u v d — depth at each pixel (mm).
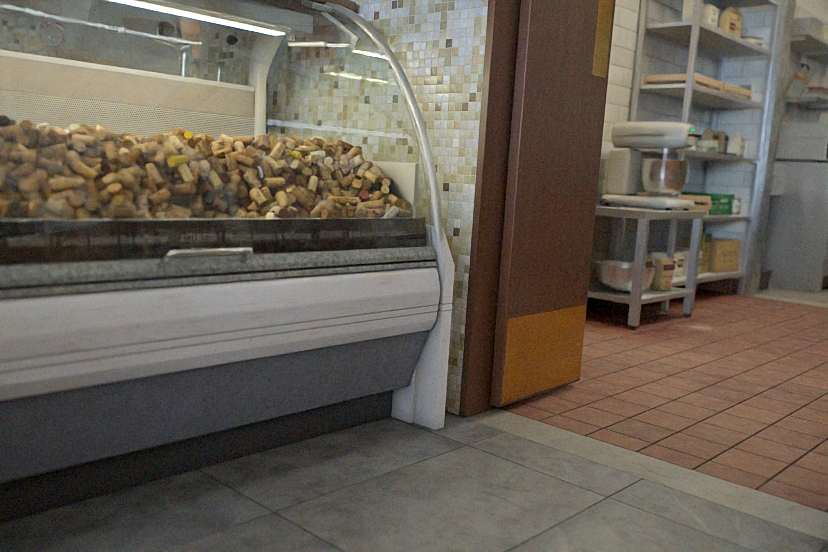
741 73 4997
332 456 1828
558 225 2325
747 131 4993
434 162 2190
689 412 2361
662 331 3637
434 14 2154
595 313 4025
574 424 2176
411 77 2229
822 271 5438
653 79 4247
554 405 2346
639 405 2402
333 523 1487
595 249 4258
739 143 4803
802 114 6318
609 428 2161
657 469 1874
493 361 2222
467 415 2180
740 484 1814
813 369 3046
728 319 4083
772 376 2887
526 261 2219
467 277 2135
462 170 2122
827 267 5475
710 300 4731
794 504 1718
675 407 2405
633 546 1471
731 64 5034
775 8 4785
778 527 1596
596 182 2464
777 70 4845
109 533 1399
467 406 2174
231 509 1521
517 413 2245
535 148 2170
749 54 4852
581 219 2425
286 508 1539
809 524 1619
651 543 1488
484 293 2157
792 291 5399
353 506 1567
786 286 5607
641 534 1523
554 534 1499
